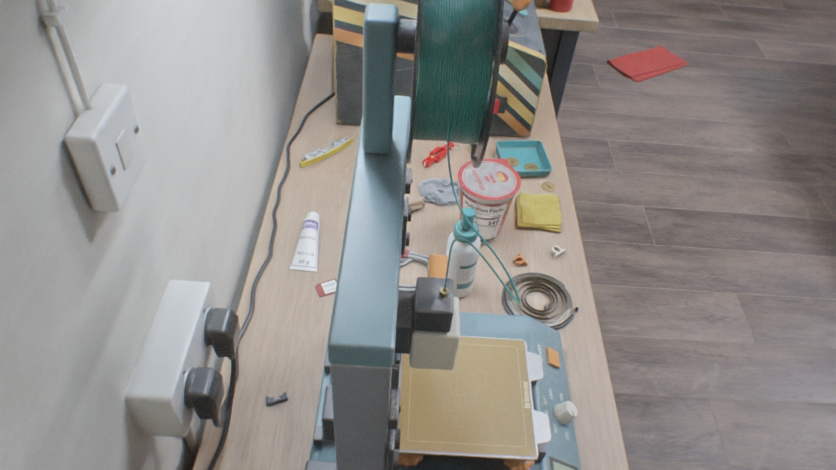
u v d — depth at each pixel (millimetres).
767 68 3063
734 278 2074
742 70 3032
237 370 791
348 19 1025
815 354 1879
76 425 480
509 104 1131
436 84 424
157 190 611
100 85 474
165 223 637
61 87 429
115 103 461
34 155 402
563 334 876
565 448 714
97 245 496
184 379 596
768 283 2069
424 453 641
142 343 598
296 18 1268
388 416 458
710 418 1707
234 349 669
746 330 1926
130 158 487
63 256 446
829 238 2241
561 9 1417
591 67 2951
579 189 2334
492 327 802
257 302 879
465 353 724
